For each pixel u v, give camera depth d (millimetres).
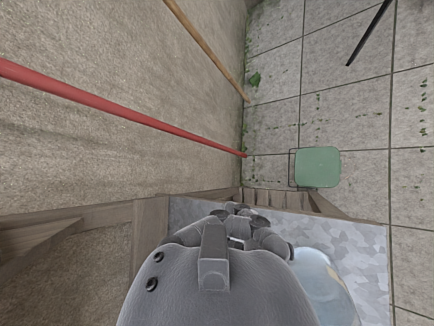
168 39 535
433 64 760
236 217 153
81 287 334
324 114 957
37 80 212
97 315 362
